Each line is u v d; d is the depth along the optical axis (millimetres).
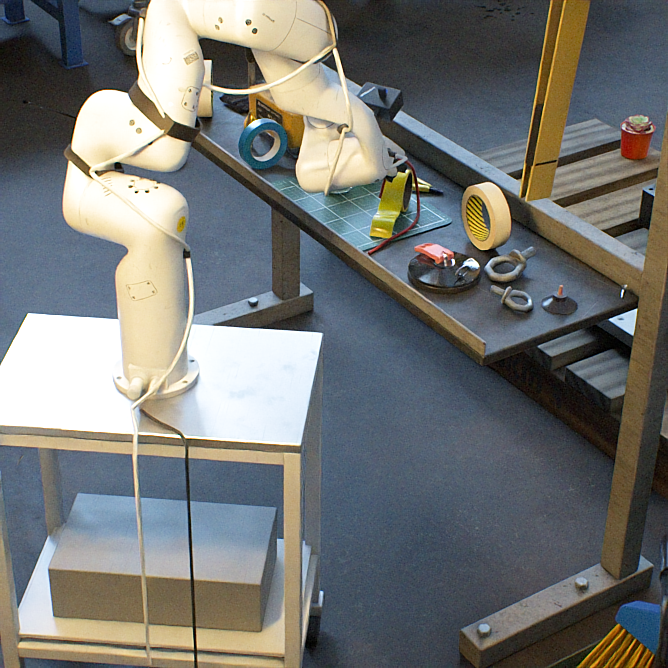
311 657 2544
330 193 2675
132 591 2263
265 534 2329
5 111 4439
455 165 2707
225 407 2088
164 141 1954
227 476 2964
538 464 3015
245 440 2023
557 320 2323
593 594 2620
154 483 2941
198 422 2057
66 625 2293
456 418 3146
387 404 3185
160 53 1938
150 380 2090
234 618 2274
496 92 4629
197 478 2957
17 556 2752
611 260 2415
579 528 2847
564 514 2882
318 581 2503
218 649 2257
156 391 2072
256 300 3424
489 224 2590
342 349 3366
